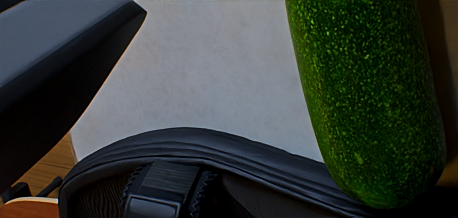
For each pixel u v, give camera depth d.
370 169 0.223
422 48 0.217
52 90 0.052
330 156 0.232
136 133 0.336
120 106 0.334
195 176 0.284
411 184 0.225
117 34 0.059
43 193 1.517
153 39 0.305
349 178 0.230
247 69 0.287
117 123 0.340
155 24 0.301
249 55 0.284
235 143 0.295
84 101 0.070
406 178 0.223
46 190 1.526
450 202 0.253
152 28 0.302
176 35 0.298
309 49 0.216
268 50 0.278
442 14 0.237
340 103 0.217
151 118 0.327
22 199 0.914
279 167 0.282
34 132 0.058
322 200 0.263
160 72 0.311
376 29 0.205
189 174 0.286
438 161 0.228
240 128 0.303
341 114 0.219
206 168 0.292
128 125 0.337
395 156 0.219
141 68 0.316
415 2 0.214
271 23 0.272
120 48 0.066
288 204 0.277
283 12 0.267
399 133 0.217
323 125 0.227
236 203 0.293
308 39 0.215
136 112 0.330
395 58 0.209
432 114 0.222
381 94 0.212
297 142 0.291
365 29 0.205
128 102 0.330
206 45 0.292
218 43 0.289
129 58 0.317
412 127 0.217
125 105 0.332
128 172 0.312
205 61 0.296
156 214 0.273
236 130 0.305
